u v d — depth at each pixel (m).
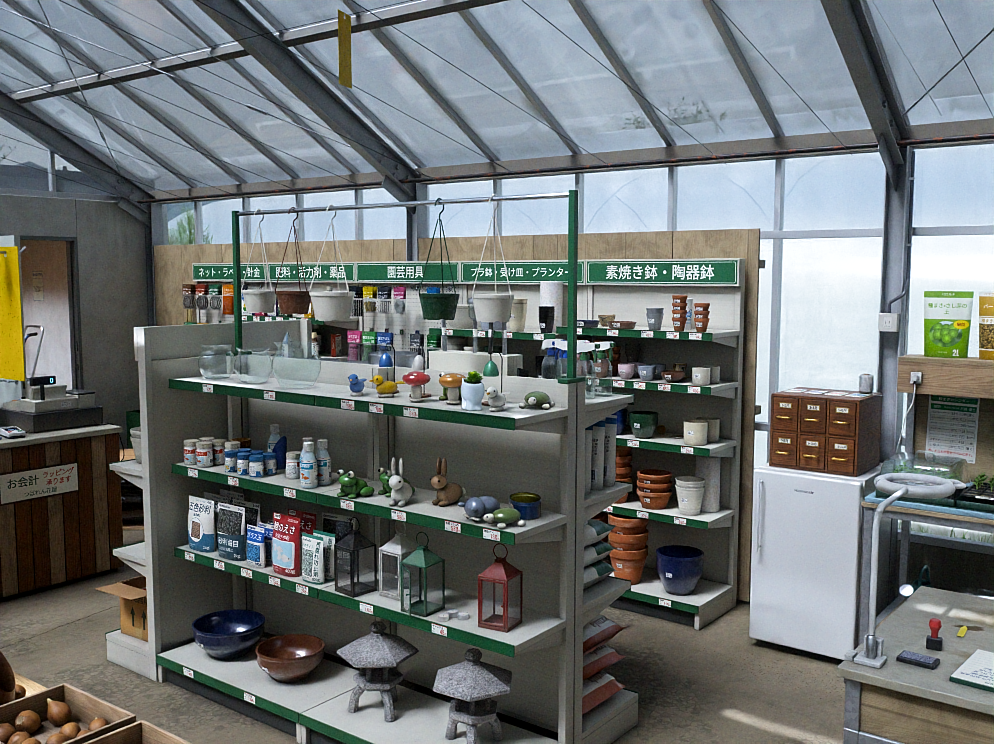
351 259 6.624
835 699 3.935
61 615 4.890
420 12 4.684
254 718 3.745
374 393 3.579
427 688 4.035
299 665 3.740
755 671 4.212
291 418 4.167
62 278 9.116
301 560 3.733
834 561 4.219
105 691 4.002
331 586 3.608
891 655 2.350
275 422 4.234
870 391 4.406
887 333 4.554
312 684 3.789
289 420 4.176
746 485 5.001
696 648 4.470
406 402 3.330
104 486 5.481
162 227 8.081
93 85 6.477
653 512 4.886
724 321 4.917
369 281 6.374
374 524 3.787
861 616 4.066
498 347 5.476
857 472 4.228
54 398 5.436
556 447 3.334
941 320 4.242
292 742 3.569
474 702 3.234
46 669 4.223
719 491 4.929
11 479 5.052
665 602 4.787
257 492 4.349
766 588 4.420
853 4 3.797
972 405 4.296
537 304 5.612
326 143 6.423
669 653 4.411
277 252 7.084
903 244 4.435
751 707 3.862
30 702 2.083
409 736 3.364
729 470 4.965
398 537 3.482
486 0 4.454
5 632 4.657
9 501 5.051
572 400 3.207
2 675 2.188
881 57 4.115
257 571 3.780
